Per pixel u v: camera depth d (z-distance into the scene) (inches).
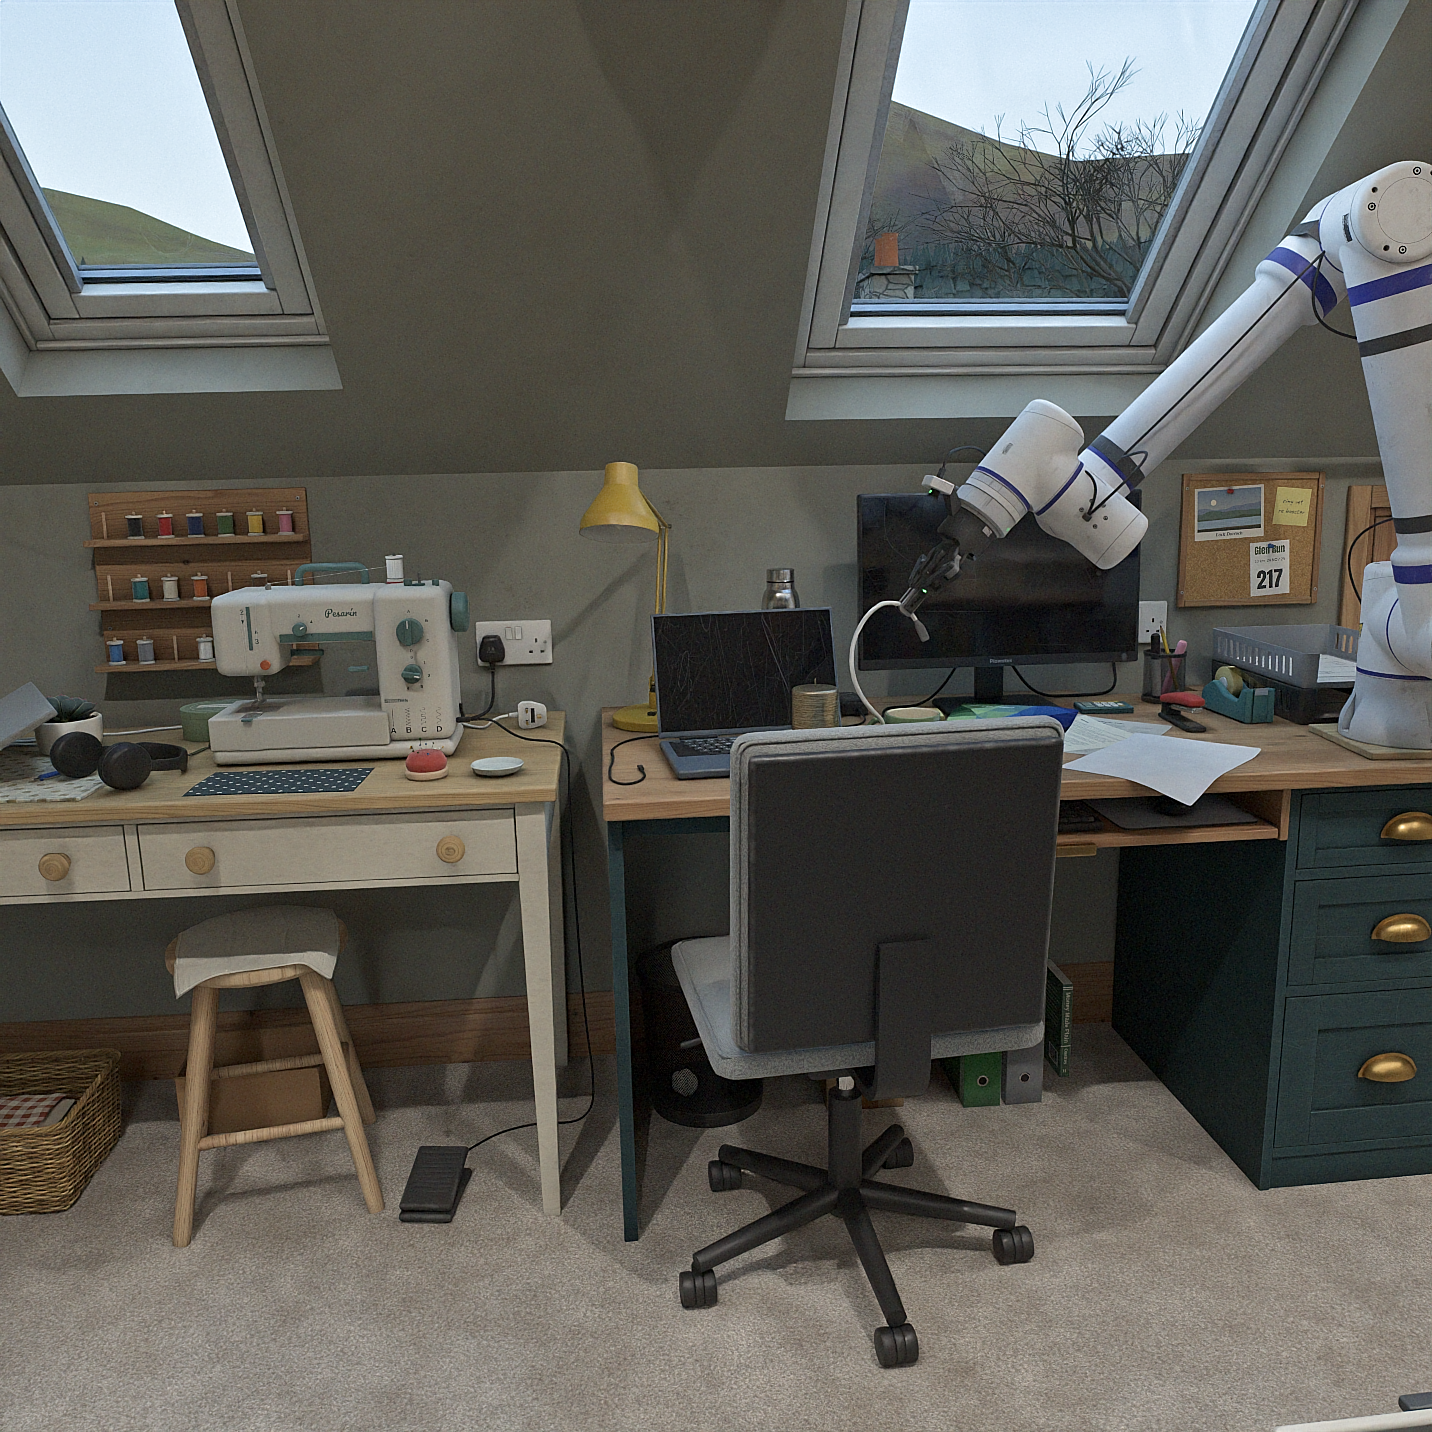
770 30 65.98
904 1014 63.33
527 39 65.35
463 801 75.03
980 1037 67.62
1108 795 74.73
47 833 73.94
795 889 61.04
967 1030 65.19
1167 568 101.73
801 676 86.35
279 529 93.90
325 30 64.00
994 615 92.97
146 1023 100.49
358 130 69.17
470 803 75.11
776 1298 73.60
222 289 84.72
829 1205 75.90
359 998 102.26
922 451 96.84
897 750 60.10
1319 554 102.18
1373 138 74.59
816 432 94.01
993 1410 64.43
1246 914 83.64
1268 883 80.65
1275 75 76.16
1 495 91.99
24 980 99.29
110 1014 100.52
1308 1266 75.16
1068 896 106.55
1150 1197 82.72
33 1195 82.27
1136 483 77.94
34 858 74.16
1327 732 83.39
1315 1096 82.30
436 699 82.54
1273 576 102.34
